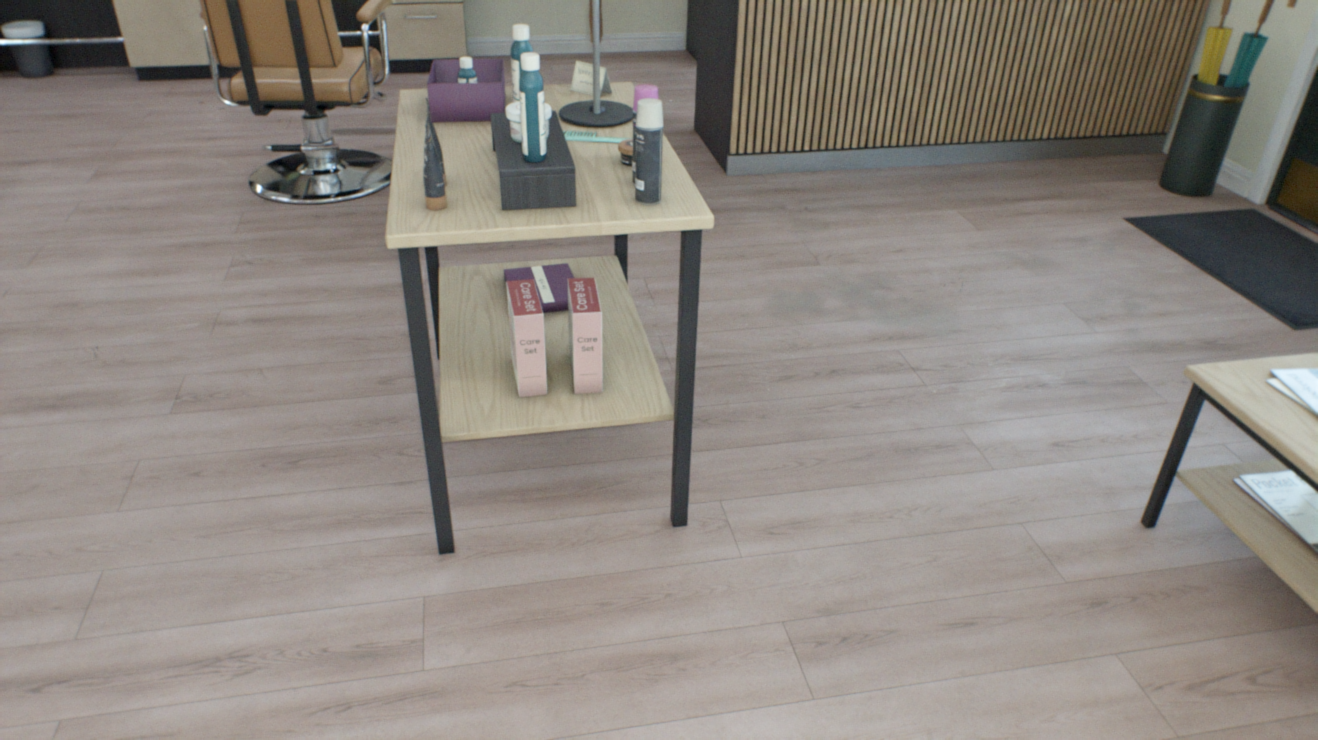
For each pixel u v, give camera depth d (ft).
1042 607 6.639
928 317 10.124
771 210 12.482
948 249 11.569
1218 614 6.614
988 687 6.050
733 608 6.577
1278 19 12.438
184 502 7.400
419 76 17.440
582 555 6.989
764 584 6.775
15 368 8.959
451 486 7.624
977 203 12.817
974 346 9.631
